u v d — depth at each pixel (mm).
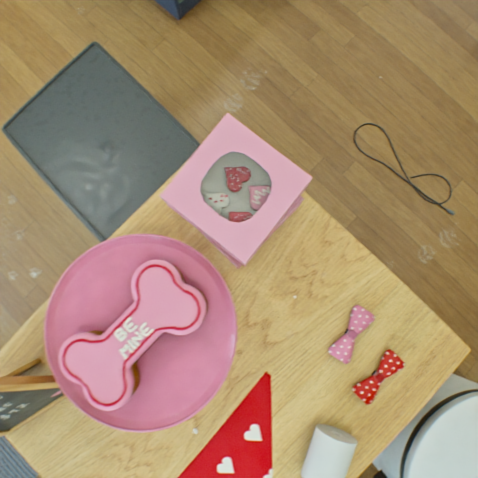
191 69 1545
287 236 656
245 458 614
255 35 1560
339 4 1576
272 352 633
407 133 1505
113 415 521
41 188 1493
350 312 640
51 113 1085
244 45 1555
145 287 493
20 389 456
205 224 505
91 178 1061
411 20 1566
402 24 1563
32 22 1585
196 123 1518
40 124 1081
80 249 1464
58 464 614
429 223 1462
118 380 480
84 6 1589
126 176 1060
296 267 649
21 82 1550
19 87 1547
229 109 1524
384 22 1564
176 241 540
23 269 1457
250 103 1526
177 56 1553
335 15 1569
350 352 617
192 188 511
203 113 1523
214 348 530
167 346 531
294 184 510
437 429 718
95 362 483
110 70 1098
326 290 644
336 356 617
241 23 1567
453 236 1456
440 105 1518
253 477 610
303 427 619
